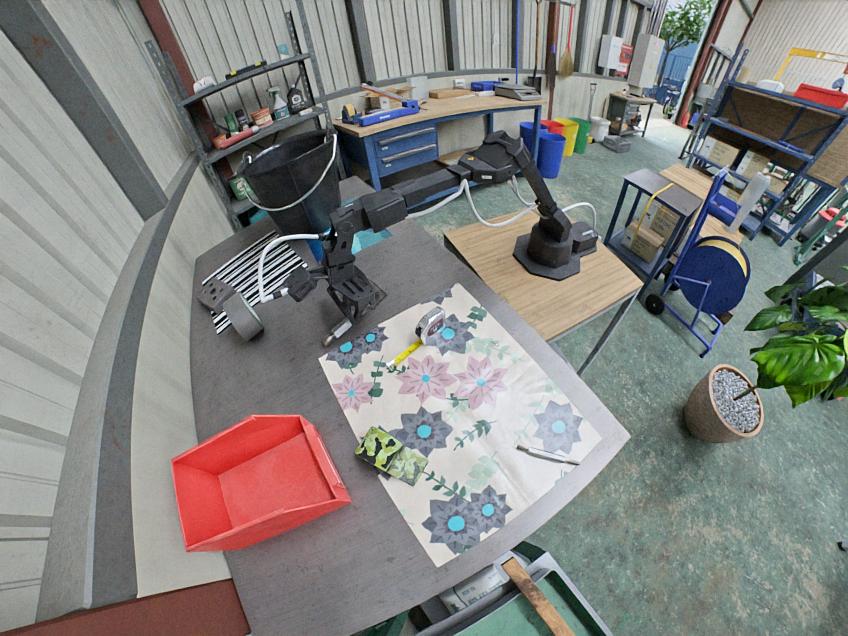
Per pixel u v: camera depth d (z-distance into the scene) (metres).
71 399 0.259
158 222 0.652
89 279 0.382
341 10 1.319
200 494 0.326
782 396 0.938
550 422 0.427
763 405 0.949
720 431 0.773
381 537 0.346
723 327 1.317
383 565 0.318
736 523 0.677
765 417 0.908
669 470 0.928
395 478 0.403
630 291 0.675
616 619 0.607
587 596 0.695
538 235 0.718
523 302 0.692
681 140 4.007
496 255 0.802
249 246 0.841
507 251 0.808
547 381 0.471
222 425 0.473
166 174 0.986
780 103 1.207
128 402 0.315
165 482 0.308
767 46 3.345
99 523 0.169
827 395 0.411
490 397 0.468
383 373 0.518
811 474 0.659
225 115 1.483
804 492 0.630
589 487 0.989
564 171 2.694
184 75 1.073
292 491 0.391
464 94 2.030
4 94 0.203
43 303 0.263
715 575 0.587
